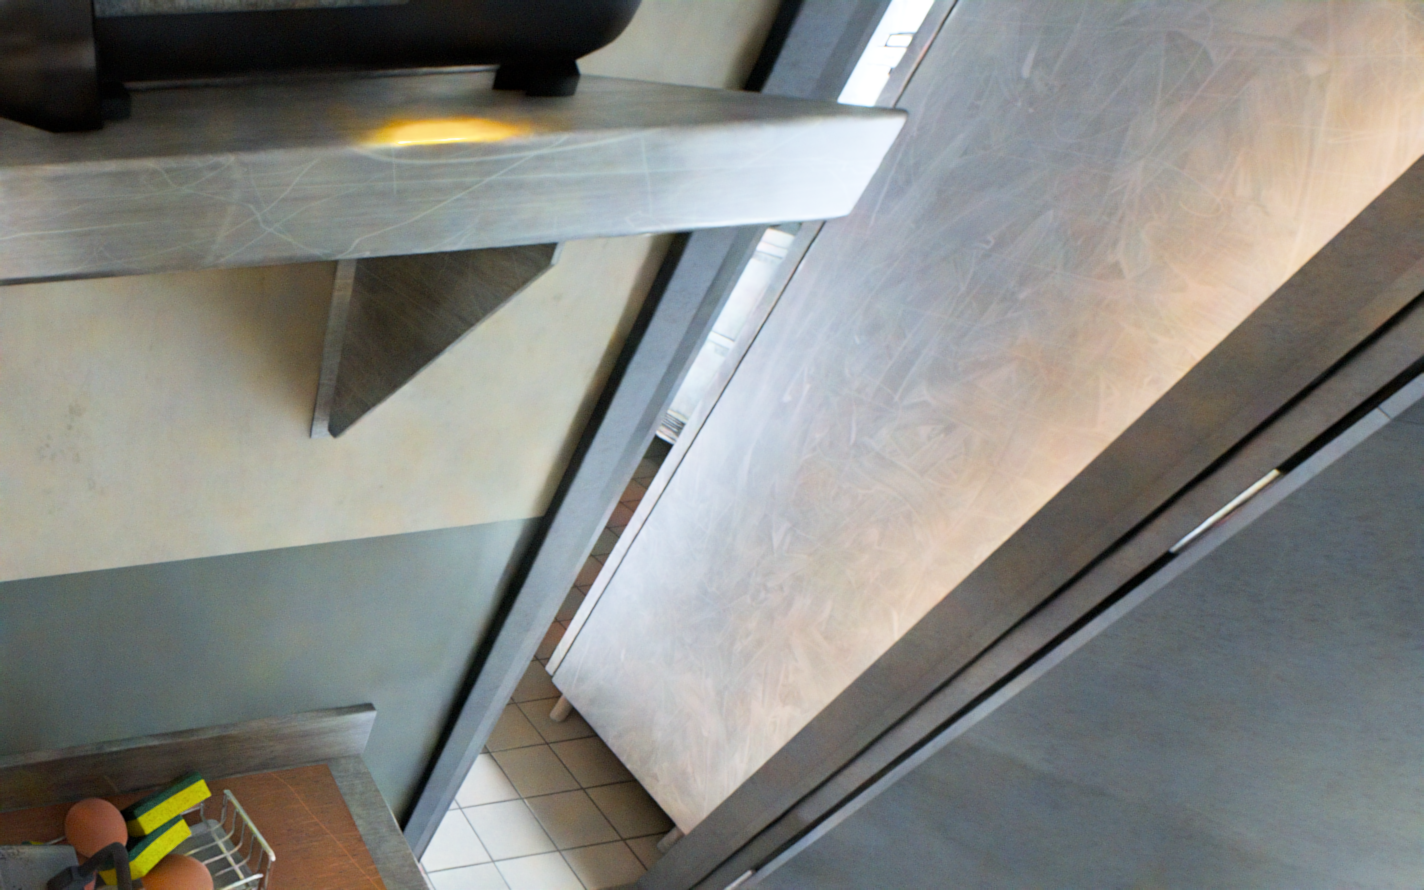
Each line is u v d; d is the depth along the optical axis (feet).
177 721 2.517
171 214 0.728
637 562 5.635
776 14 1.275
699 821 5.442
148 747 2.521
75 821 2.015
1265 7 2.526
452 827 6.245
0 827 2.595
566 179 0.766
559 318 1.634
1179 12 2.707
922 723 3.650
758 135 0.765
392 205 0.756
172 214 0.728
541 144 0.737
